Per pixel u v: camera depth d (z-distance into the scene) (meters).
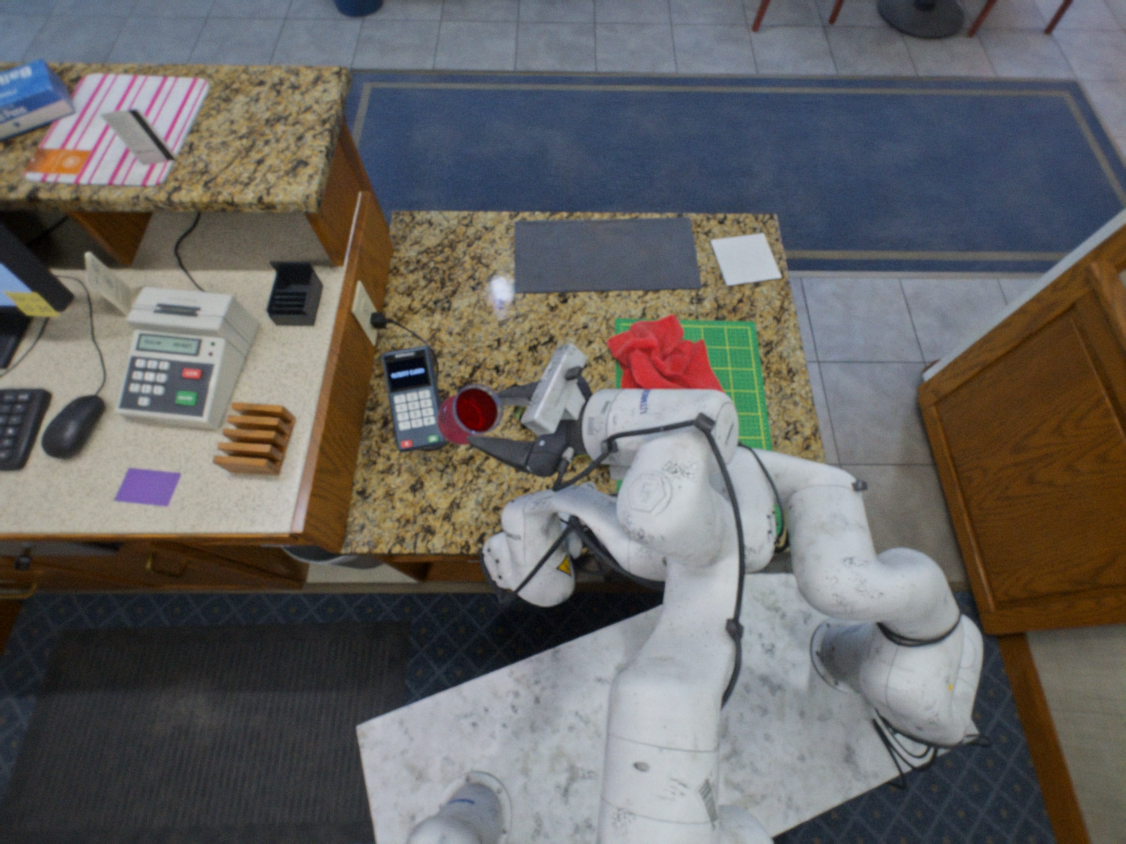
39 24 2.709
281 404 0.880
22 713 1.500
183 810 1.412
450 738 0.914
